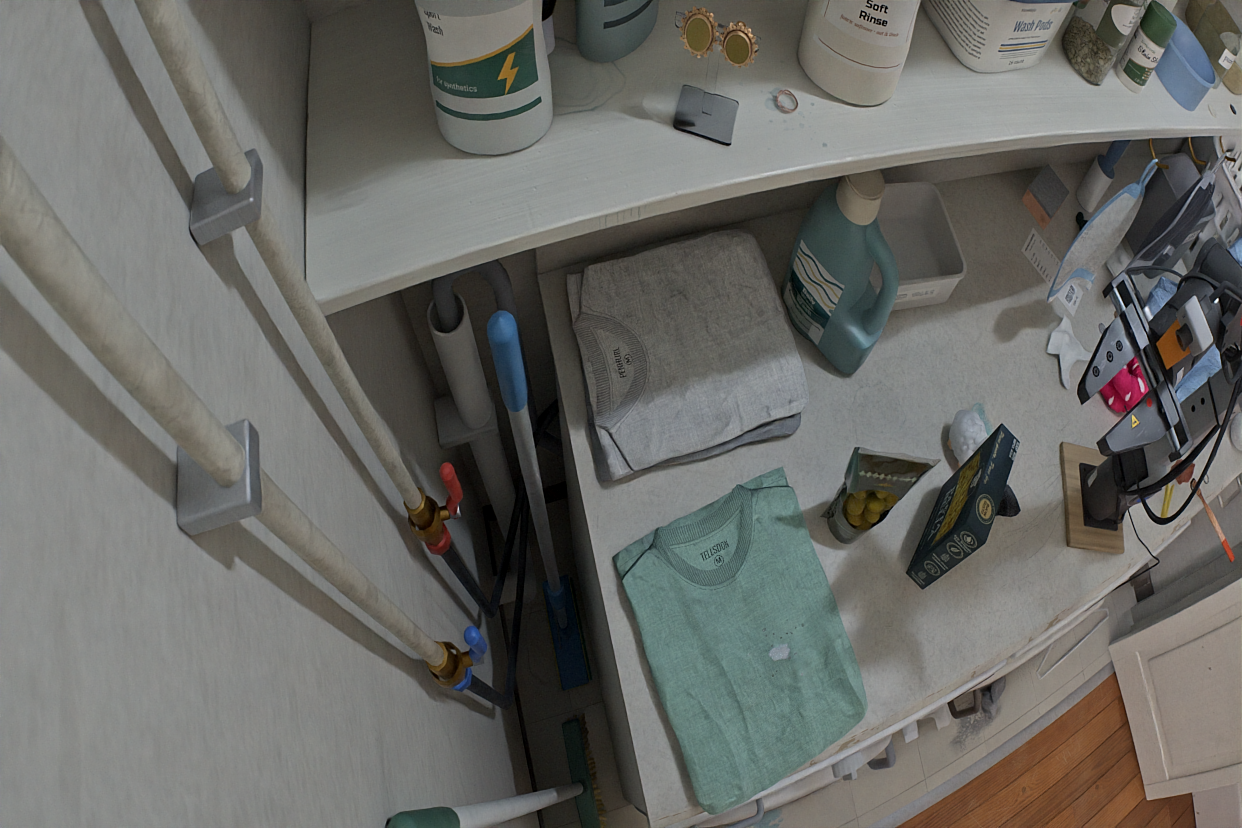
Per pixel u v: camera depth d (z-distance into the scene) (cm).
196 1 32.4
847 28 50.8
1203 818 139.8
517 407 70.1
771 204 107.3
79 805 14.5
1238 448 93.2
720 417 93.6
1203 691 124.2
